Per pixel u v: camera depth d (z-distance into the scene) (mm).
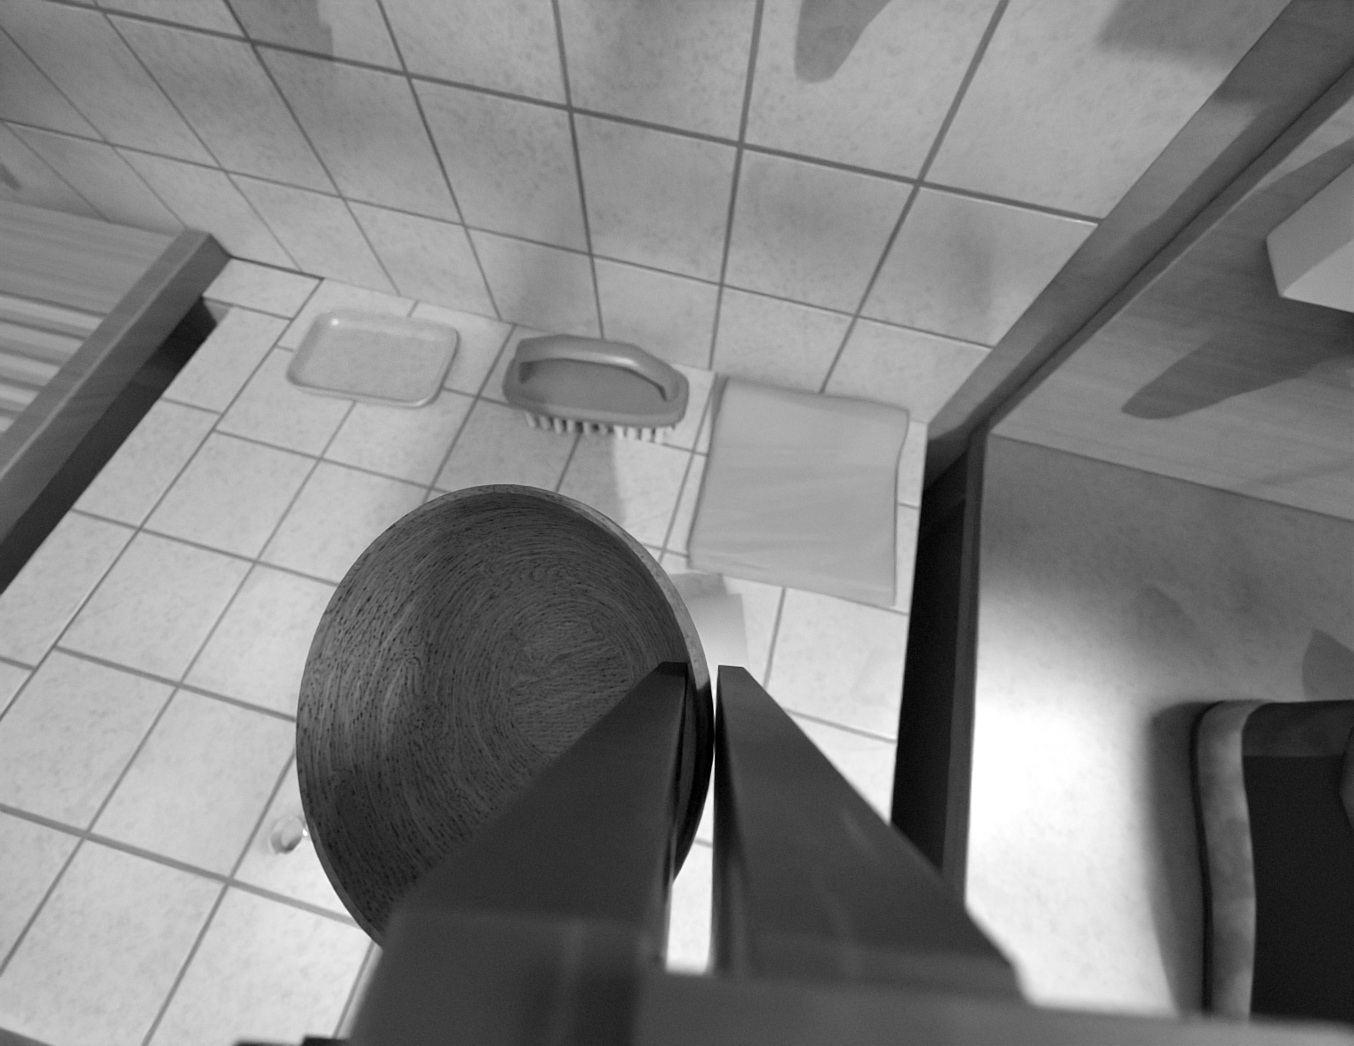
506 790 167
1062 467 433
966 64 239
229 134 381
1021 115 251
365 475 427
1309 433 358
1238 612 390
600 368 429
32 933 306
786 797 61
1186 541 411
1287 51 217
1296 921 275
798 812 57
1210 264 279
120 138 412
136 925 309
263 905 315
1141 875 322
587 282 420
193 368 460
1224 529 416
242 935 309
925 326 374
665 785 62
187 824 329
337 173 387
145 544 398
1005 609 384
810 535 415
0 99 408
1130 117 241
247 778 340
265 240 477
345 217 425
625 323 451
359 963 306
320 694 153
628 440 449
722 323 422
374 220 420
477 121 324
